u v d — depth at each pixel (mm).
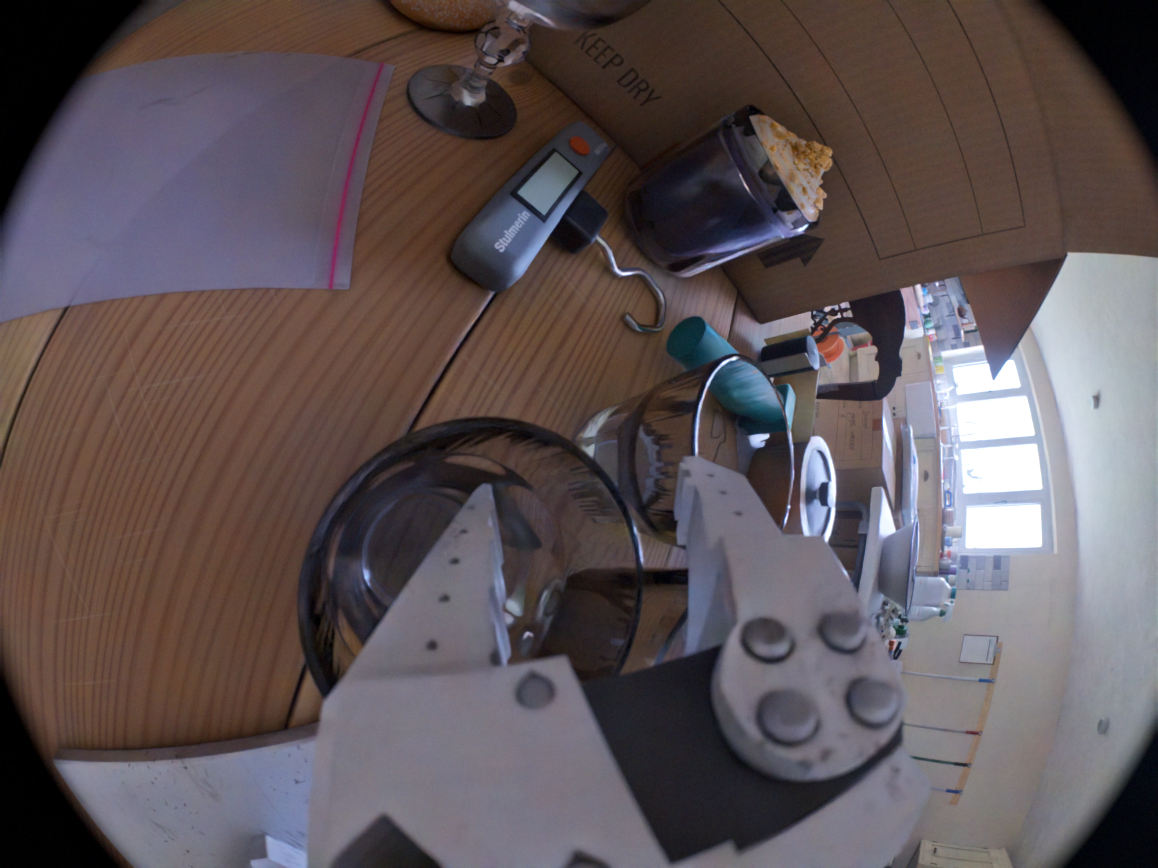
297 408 118
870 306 688
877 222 203
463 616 52
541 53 183
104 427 63
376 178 136
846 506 1033
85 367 55
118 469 67
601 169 229
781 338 329
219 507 96
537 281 191
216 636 87
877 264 232
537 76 198
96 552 56
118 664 52
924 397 2561
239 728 83
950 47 68
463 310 164
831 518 308
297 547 114
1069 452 1540
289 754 85
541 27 163
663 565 235
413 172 147
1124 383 639
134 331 71
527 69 193
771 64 143
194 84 60
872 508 941
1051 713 893
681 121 206
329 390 127
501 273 153
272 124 98
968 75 75
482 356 169
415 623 50
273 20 75
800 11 103
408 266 148
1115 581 650
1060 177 75
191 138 71
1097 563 916
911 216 183
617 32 157
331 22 101
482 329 170
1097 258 634
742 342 322
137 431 74
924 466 2366
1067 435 1571
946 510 2078
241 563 99
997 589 1786
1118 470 753
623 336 227
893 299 624
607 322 219
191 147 73
